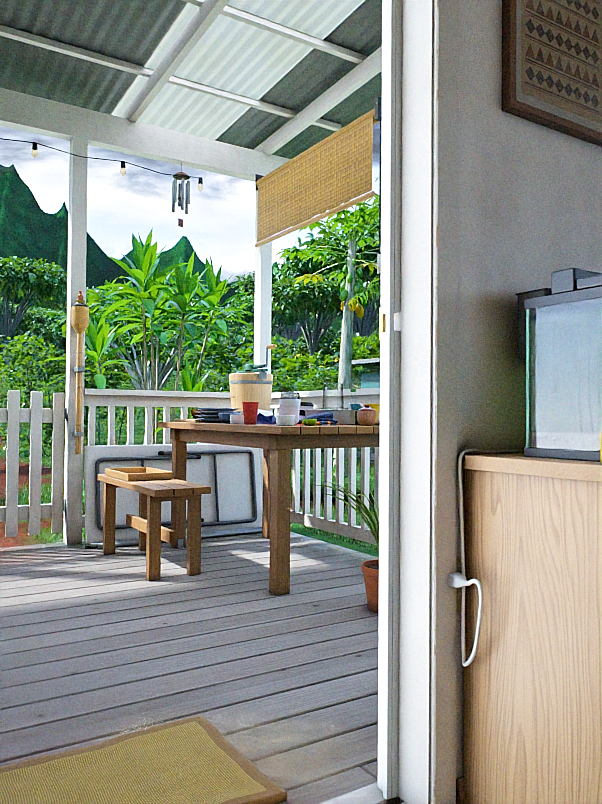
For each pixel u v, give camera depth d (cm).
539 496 122.2
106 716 175.8
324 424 314.8
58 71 397.3
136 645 230.0
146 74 393.1
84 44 371.5
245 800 135.0
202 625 252.4
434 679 132.5
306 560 366.6
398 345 141.7
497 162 145.6
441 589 133.5
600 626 111.4
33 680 199.3
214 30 359.0
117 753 154.3
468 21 141.4
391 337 140.9
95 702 184.3
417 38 139.1
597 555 112.1
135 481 347.5
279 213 442.8
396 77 142.3
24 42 368.0
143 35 362.9
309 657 219.8
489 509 132.1
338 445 312.8
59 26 355.2
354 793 141.0
